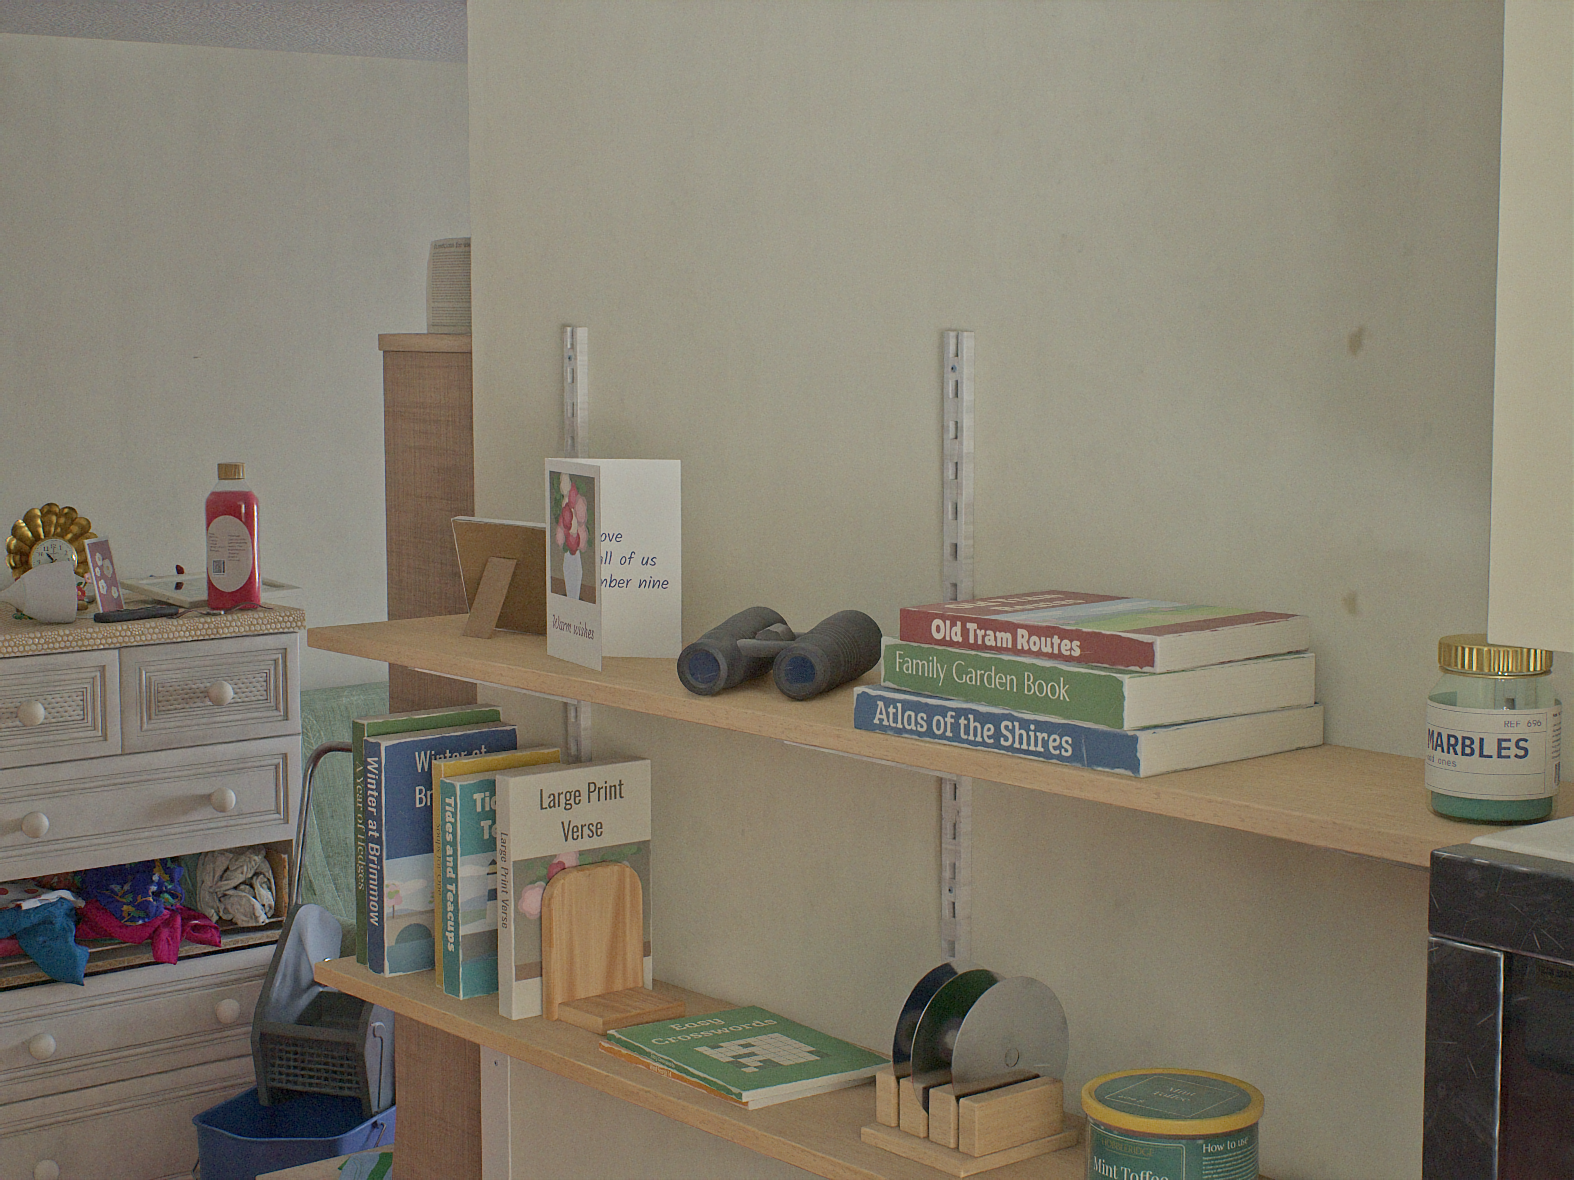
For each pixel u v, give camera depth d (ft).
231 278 18.347
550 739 8.427
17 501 17.487
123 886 16.685
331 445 18.958
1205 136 6.173
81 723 16.152
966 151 6.787
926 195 6.913
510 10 8.312
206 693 16.672
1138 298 6.369
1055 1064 6.504
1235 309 6.140
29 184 17.360
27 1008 16.084
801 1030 7.301
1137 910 6.514
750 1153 7.779
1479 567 5.672
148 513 18.094
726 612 7.685
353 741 8.180
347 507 19.084
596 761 7.783
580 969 7.637
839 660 6.719
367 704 18.689
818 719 6.362
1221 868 6.294
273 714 16.987
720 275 7.597
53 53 17.391
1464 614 5.711
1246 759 5.799
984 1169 6.269
